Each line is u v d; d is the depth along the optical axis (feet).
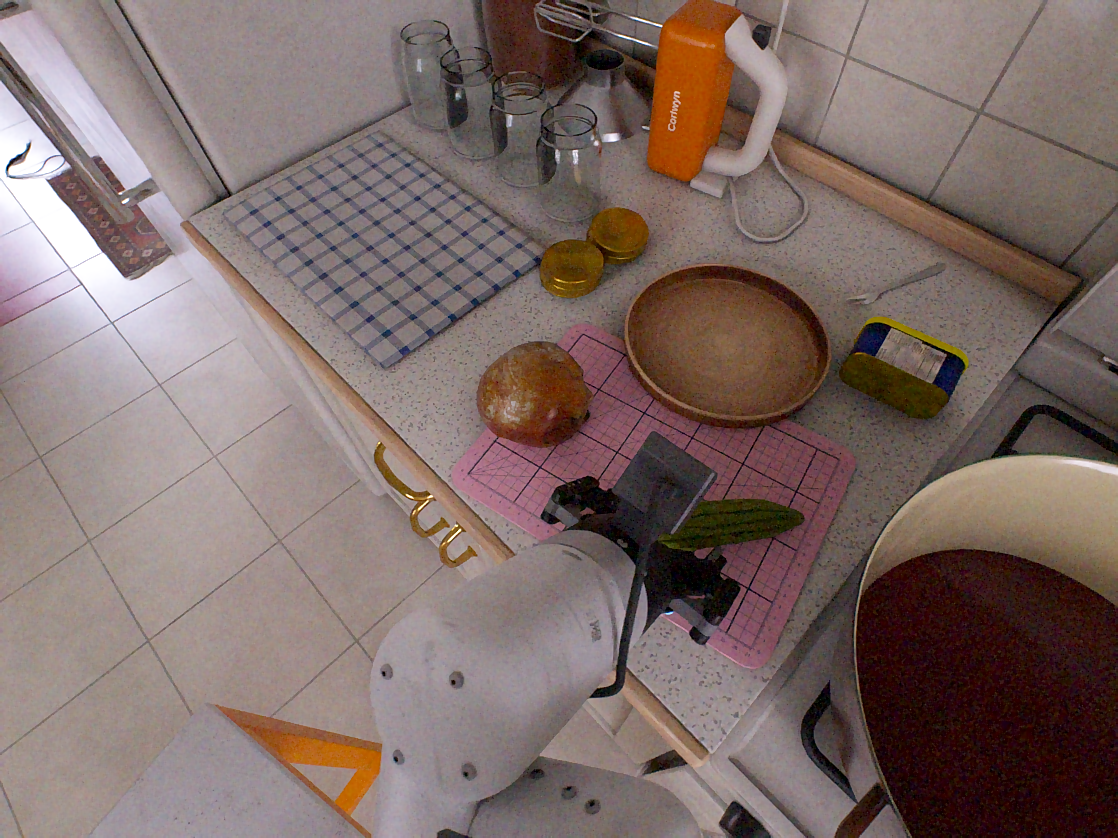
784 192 2.392
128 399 5.492
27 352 5.800
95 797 3.849
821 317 2.044
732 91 2.531
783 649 1.477
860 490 1.701
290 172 2.497
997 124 1.923
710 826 2.161
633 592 0.880
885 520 1.653
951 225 2.148
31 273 6.370
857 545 1.616
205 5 2.003
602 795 0.736
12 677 4.238
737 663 1.461
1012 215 2.053
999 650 1.443
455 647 0.696
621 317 2.054
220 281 2.893
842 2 2.027
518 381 1.660
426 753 0.716
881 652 1.443
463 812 0.749
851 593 1.693
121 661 4.291
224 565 4.651
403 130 2.645
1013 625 1.473
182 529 4.813
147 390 5.544
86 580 4.602
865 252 2.207
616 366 1.931
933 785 1.298
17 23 2.363
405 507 4.209
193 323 5.972
